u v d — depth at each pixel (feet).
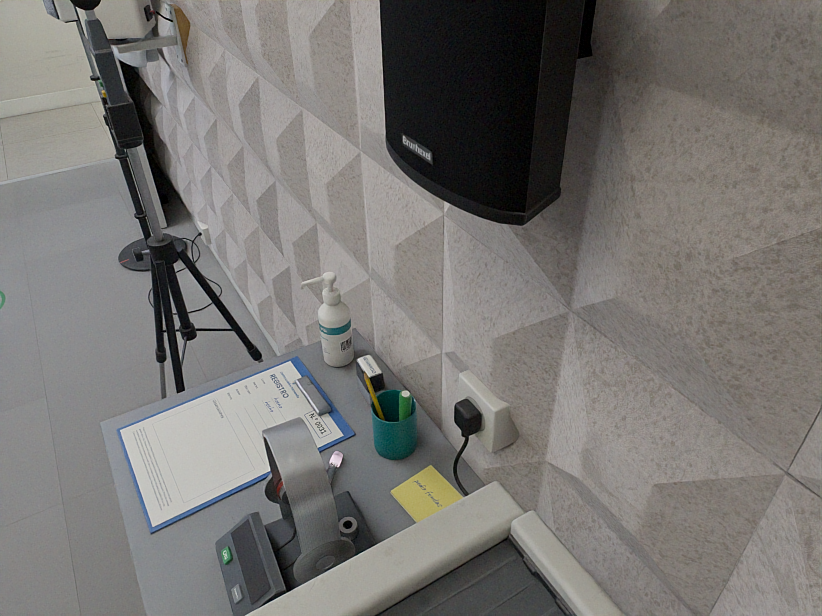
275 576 2.411
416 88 1.585
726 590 1.937
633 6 1.527
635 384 1.963
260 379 3.559
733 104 1.401
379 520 2.822
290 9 3.296
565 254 2.070
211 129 6.225
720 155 1.437
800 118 1.276
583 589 1.923
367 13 2.683
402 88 1.656
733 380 1.563
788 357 1.448
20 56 13.867
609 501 2.135
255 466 3.063
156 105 9.105
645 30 1.478
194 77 5.965
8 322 8.100
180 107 7.040
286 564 2.587
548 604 1.996
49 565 5.348
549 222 2.044
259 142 4.825
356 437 3.217
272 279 5.722
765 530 1.715
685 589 2.060
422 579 2.022
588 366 2.107
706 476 1.773
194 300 8.423
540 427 2.577
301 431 2.264
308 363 3.680
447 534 2.119
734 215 1.408
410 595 2.037
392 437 2.987
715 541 1.873
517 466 2.801
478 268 2.555
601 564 2.425
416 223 2.900
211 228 8.024
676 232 1.522
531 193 1.515
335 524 2.269
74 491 5.958
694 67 1.426
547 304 2.258
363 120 2.876
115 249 9.523
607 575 2.402
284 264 5.520
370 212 3.218
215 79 5.276
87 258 9.328
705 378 1.646
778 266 1.357
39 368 7.374
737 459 1.706
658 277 1.617
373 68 2.632
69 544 5.506
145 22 5.464
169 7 5.633
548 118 1.438
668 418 1.871
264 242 5.880
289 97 4.010
